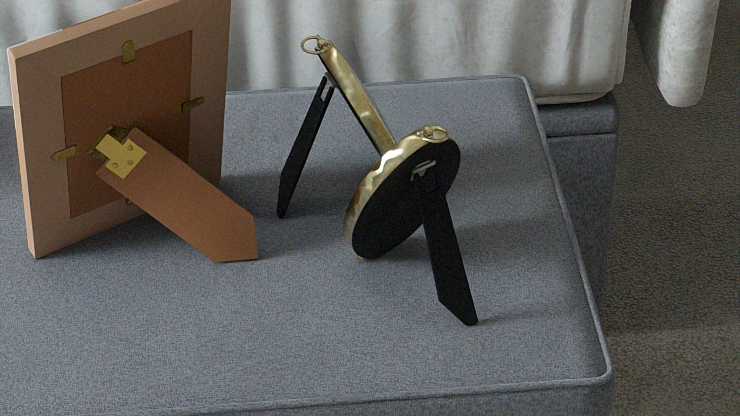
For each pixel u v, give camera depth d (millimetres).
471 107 1231
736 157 1930
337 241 1091
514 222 1101
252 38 1357
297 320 1017
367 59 1379
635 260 1765
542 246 1077
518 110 1226
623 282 1733
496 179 1146
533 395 967
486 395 965
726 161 1924
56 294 1050
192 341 1003
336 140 1197
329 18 1347
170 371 980
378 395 960
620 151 1950
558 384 965
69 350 1001
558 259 1065
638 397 1578
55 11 1322
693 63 1394
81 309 1036
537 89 1417
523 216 1107
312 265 1068
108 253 1086
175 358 990
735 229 1808
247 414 959
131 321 1023
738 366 1612
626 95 2059
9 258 1083
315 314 1022
